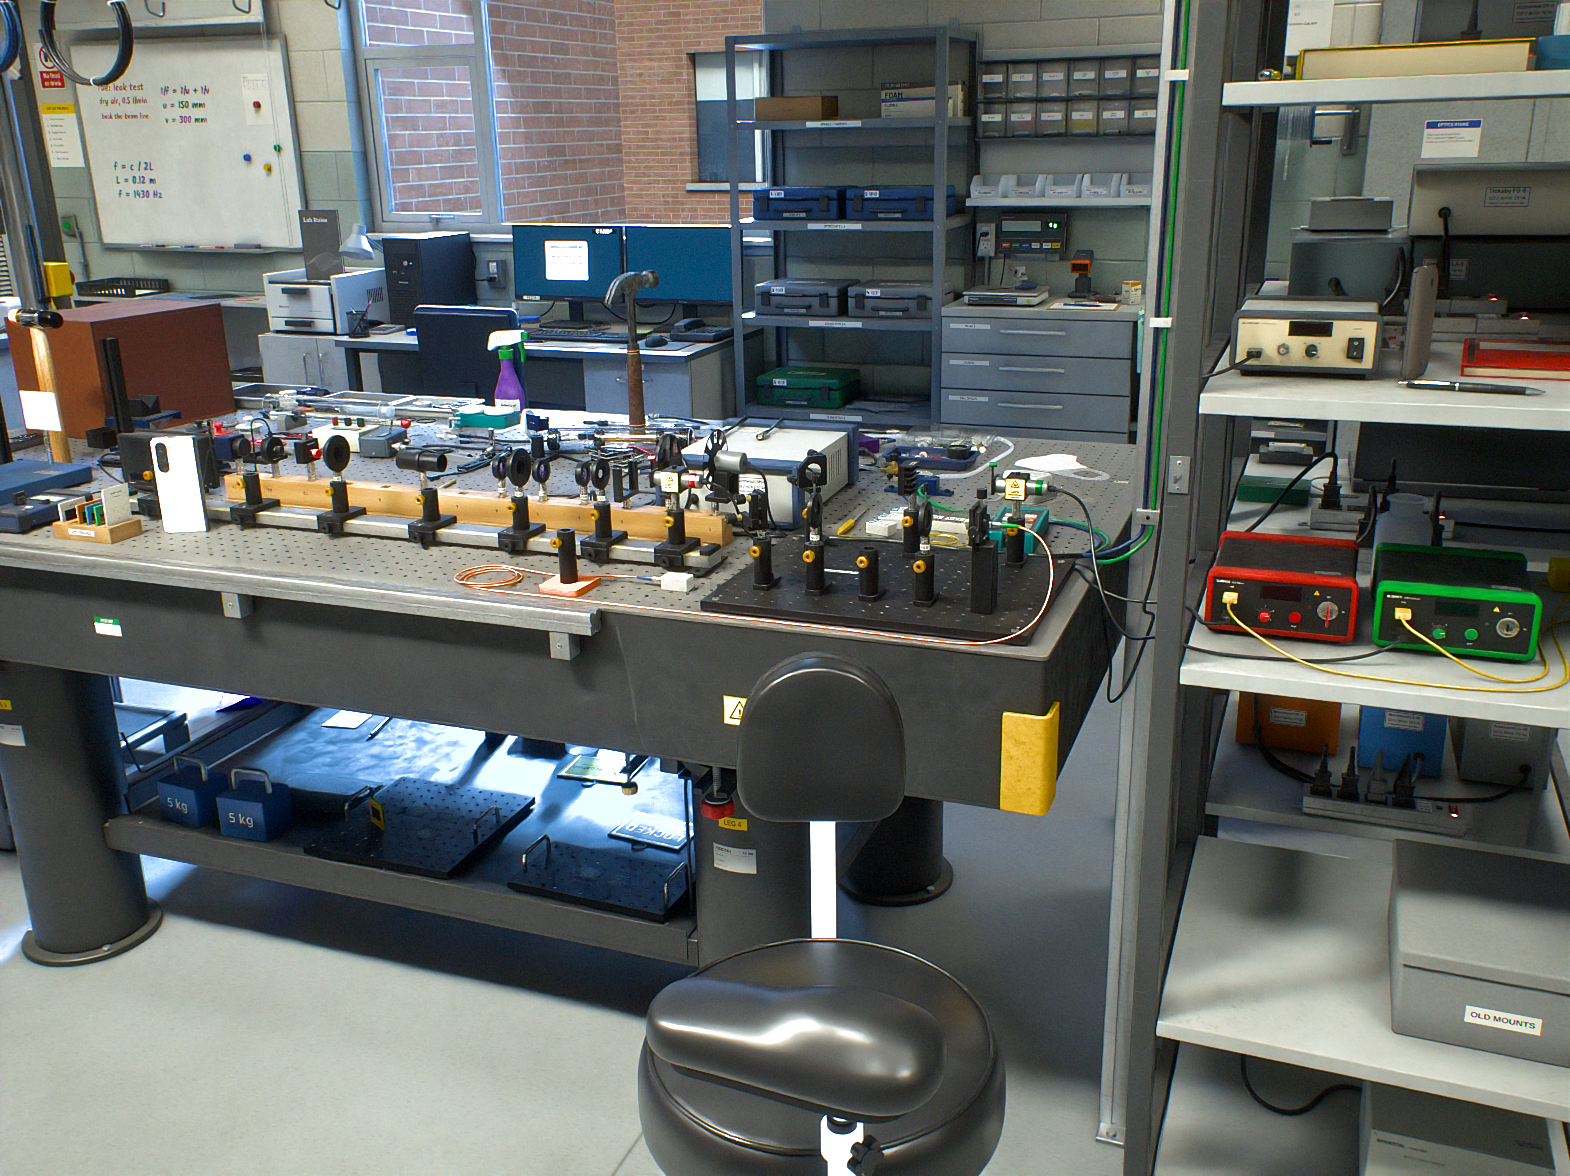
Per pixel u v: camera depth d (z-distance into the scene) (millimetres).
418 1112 2293
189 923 2856
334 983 2643
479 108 5936
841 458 2433
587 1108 2292
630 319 2884
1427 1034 1748
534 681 1969
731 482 2148
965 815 3226
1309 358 1613
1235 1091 2168
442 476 2611
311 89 6090
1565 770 2456
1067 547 2116
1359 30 4618
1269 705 2524
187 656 2194
